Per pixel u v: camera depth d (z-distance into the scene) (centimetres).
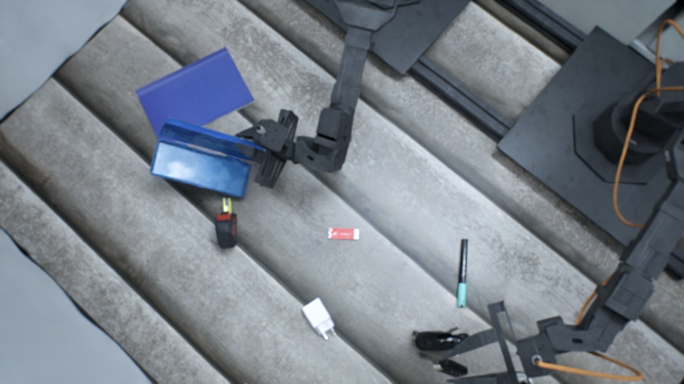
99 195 110.6
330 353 102.5
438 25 114.5
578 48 112.9
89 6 113.3
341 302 104.9
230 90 115.2
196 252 107.5
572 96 110.2
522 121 108.9
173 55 118.4
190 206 109.9
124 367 97.0
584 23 187.2
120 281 106.2
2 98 111.1
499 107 114.7
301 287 105.6
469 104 110.6
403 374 101.5
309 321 101.8
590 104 108.8
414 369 101.7
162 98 114.9
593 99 109.1
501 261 106.6
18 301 87.0
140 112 115.1
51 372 74.8
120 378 91.8
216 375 101.7
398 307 104.5
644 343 102.5
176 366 102.1
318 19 120.3
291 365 102.0
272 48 118.6
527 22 118.7
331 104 89.0
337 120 86.2
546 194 109.9
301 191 110.5
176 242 108.1
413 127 113.7
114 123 114.5
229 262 107.0
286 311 104.5
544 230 108.1
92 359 88.8
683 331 102.9
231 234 102.3
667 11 182.6
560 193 105.2
